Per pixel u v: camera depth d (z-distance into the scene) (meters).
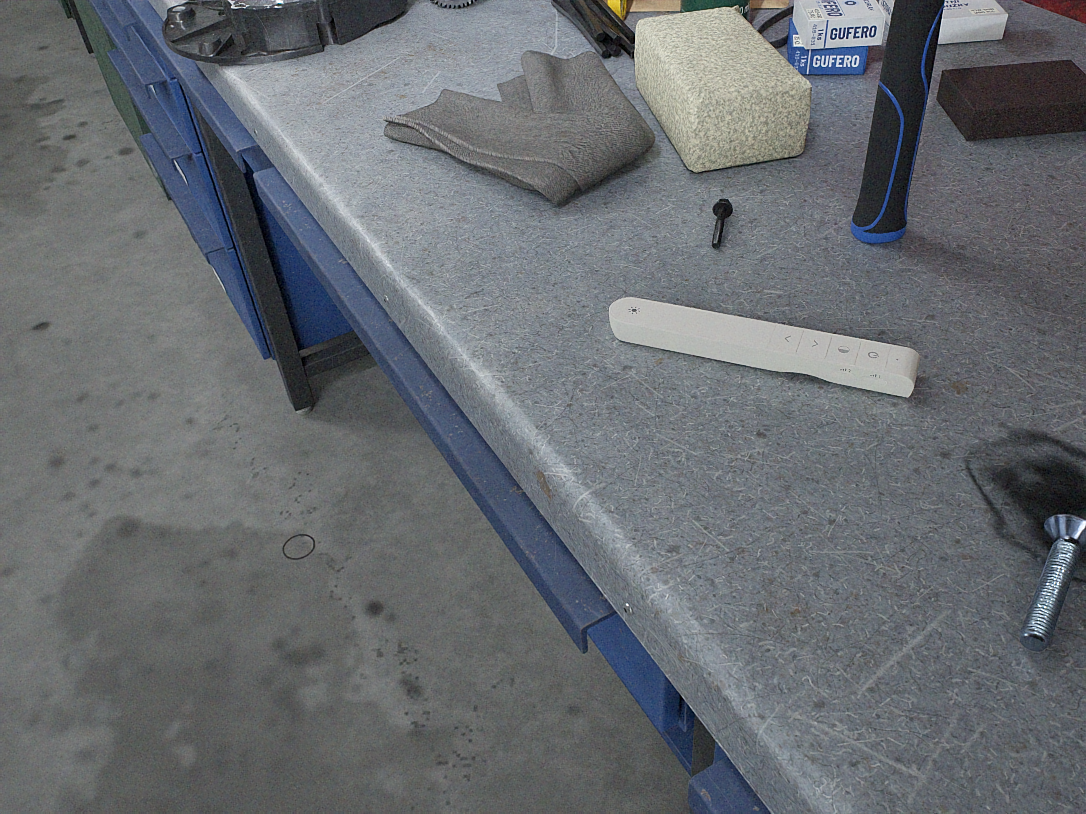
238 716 1.443
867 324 0.589
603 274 0.644
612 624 0.572
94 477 1.834
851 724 0.402
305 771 1.373
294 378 1.855
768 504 0.491
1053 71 0.756
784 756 0.398
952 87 0.755
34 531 1.744
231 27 0.991
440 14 0.997
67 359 2.104
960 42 0.864
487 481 0.590
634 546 0.478
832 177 0.714
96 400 1.997
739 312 0.606
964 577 0.452
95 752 1.418
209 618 1.577
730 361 0.570
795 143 0.723
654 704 0.560
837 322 0.592
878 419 0.530
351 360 1.903
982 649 0.424
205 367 2.052
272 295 1.730
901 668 0.419
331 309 1.857
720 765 0.449
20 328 2.199
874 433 0.523
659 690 0.543
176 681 1.495
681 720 0.581
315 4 0.915
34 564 1.687
